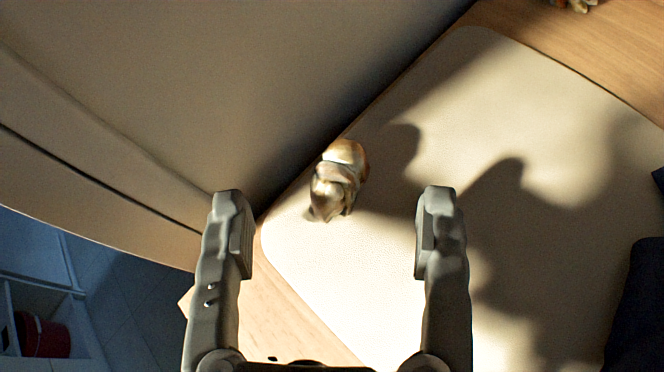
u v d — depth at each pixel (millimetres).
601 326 123
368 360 152
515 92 193
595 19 204
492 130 187
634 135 155
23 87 75
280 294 185
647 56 176
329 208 171
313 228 193
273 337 175
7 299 879
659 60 171
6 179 84
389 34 223
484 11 237
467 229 167
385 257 173
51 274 1193
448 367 83
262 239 199
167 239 169
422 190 184
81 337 1112
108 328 1228
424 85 215
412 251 171
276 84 179
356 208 190
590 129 167
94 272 1390
